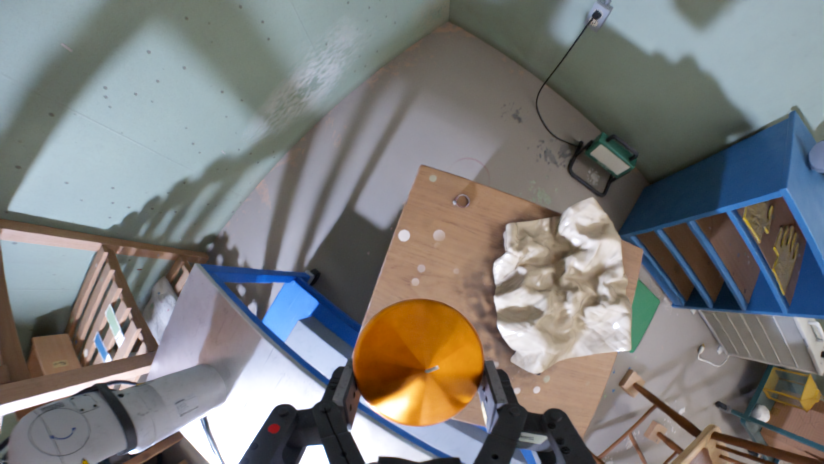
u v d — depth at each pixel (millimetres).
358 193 1091
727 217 632
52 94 242
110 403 180
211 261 1069
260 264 1062
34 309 380
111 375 335
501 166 1094
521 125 1118
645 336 983
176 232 841
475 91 1144
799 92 306
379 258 1056
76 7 194
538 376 380
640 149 986
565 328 354
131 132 466
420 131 1121
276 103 867
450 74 1159
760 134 440
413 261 407
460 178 422
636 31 604
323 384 403
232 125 772
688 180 730
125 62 344
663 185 899
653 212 857
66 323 507
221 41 518
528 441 100
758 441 697
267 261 1063
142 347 474
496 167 1093
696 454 464
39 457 83
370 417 396
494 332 391
